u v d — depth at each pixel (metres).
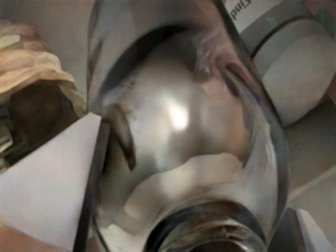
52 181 0.068
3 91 0.341
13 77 0.344
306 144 0.631
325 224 0.631
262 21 0.418
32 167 0.068
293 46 0.400
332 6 0.516
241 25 0.428
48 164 0.071
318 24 0.419
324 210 0.640
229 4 0.441
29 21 0.409
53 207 0.064
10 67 0.353
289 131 0.643
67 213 0.064
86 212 0.071
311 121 0.646
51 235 0.059
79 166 0.074
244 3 0.432
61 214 0.063
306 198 0.652
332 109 0.651
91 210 0.072
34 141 0.476
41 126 0.469
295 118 0.459
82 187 0.070
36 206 0.062
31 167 0.068
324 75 0.441
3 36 0.373
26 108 0.450
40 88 0.444
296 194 0.610
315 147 0.627
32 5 0.402
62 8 0.415
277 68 0.407
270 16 0.417
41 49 0.378
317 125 0.642
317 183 0.618
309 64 0.422
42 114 0.462
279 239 0.094
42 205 0.063
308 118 0.649
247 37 0.422
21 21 0.403
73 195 0.067
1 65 0.357
